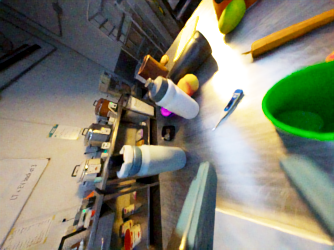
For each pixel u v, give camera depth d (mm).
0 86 1179
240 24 267
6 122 1097
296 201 126
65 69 1815
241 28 261
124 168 149
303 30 156
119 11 1684
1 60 1280
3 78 1224
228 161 199
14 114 1162
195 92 332
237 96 212
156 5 1190
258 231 134
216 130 237
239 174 179
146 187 1285
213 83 283
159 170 200
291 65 166
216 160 217
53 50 1791
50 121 1359
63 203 1132
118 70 2657
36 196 1028
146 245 1025
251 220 141
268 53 197
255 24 234
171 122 393
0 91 1163
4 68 1268
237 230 150
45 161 1167
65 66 1839
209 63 318
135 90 2247
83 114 1698
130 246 1011
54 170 1192
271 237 124
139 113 1821
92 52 2197
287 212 129
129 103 2050
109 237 834
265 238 127
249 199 160
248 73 216
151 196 1544
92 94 1980
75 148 1423
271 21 209
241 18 247
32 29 1712
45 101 1414
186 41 470
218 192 197
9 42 1416
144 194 1315
